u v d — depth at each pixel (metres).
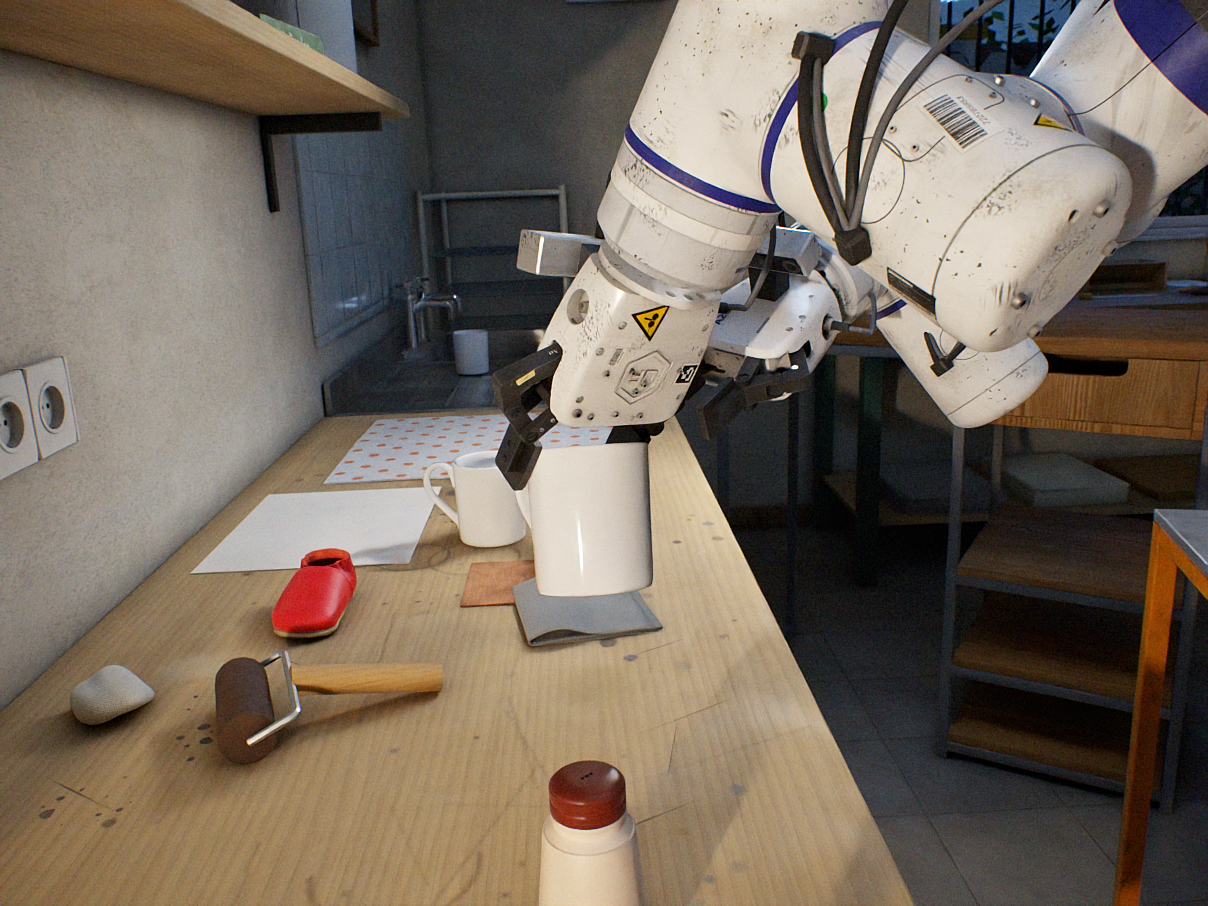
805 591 3.286
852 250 0.450
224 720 0.715
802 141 0.445
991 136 0.418
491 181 3.574
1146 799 1.401
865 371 3.129
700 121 0.507
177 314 1.224
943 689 2.266
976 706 2.401
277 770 0.711
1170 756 2.047
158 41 0.850
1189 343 1.858
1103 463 3.717
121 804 0.677
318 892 0.583
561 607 0.937
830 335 0.798
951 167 0.420
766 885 0.575
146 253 1.142
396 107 1.583
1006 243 0.406
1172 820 2.054
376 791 0.681
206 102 1.357
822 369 3.713
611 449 0.630
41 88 0.928
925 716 2.489
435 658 0.875
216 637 0.935
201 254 1.313
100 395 1.016
